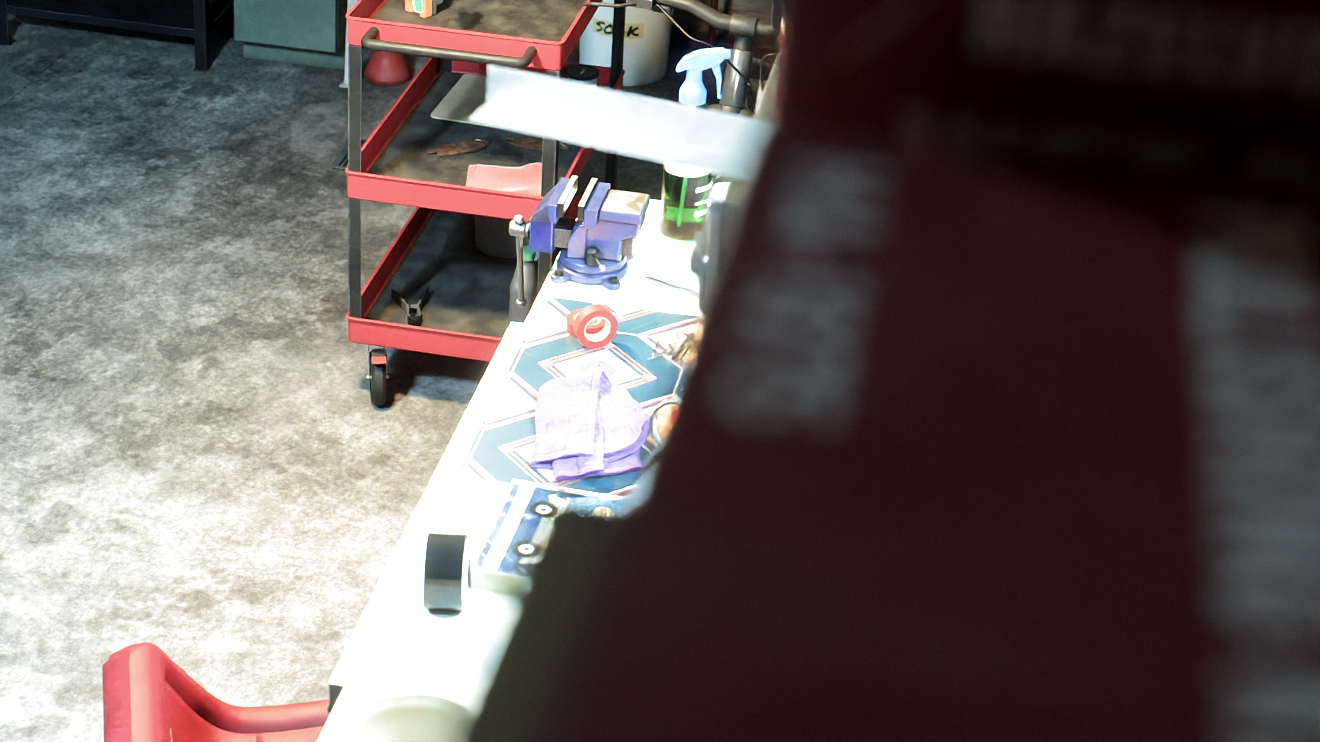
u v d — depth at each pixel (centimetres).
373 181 461.7
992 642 30.4
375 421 476.6
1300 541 33.5
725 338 37.6
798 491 33.5
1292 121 47.3
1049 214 43.4
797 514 32.9
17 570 412.2
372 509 445.8
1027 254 41.7
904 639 30.3
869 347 37.8
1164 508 34.0
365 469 459.0
